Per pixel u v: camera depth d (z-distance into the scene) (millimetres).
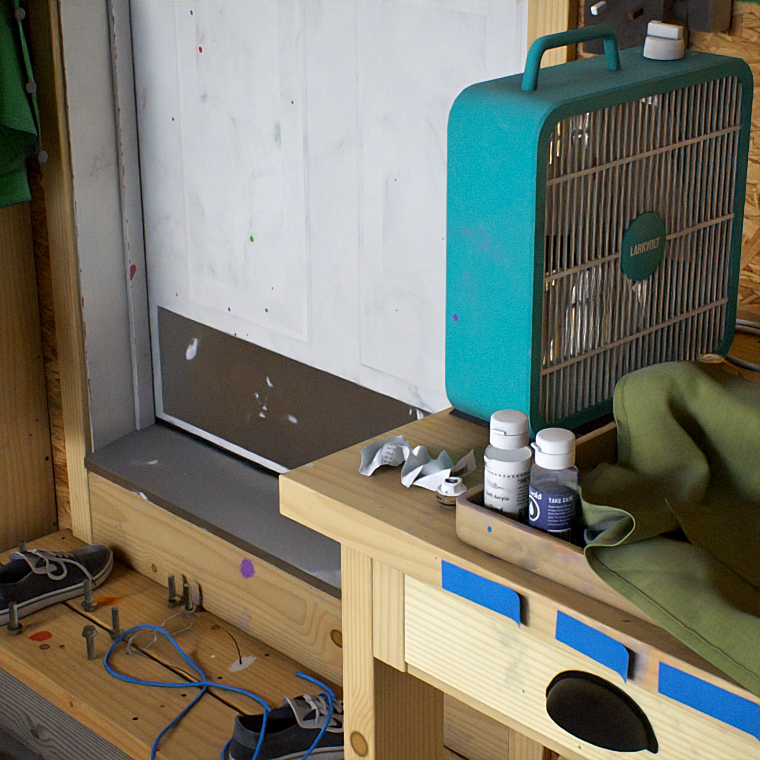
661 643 1155
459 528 1286
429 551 1292
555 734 1294
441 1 2113
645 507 1305
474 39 2088
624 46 1726
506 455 1272
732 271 1556
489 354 1413
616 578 1174
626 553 1192
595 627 1184
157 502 2637
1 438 2801
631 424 1410
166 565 2687
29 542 2857
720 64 1457
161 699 2411
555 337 1402
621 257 1435
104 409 2768
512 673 1311
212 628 2592
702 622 1126
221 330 2636
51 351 2797
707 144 1479
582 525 1262
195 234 2617
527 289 1362
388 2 2178
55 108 2563
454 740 2280
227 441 2704
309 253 2431
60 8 2510
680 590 1150
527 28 1854
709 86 1462
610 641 1177
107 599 2676
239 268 2554
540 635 1227
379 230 2308
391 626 1408
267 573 2491
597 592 1202
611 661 1181
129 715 2374
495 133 1343
